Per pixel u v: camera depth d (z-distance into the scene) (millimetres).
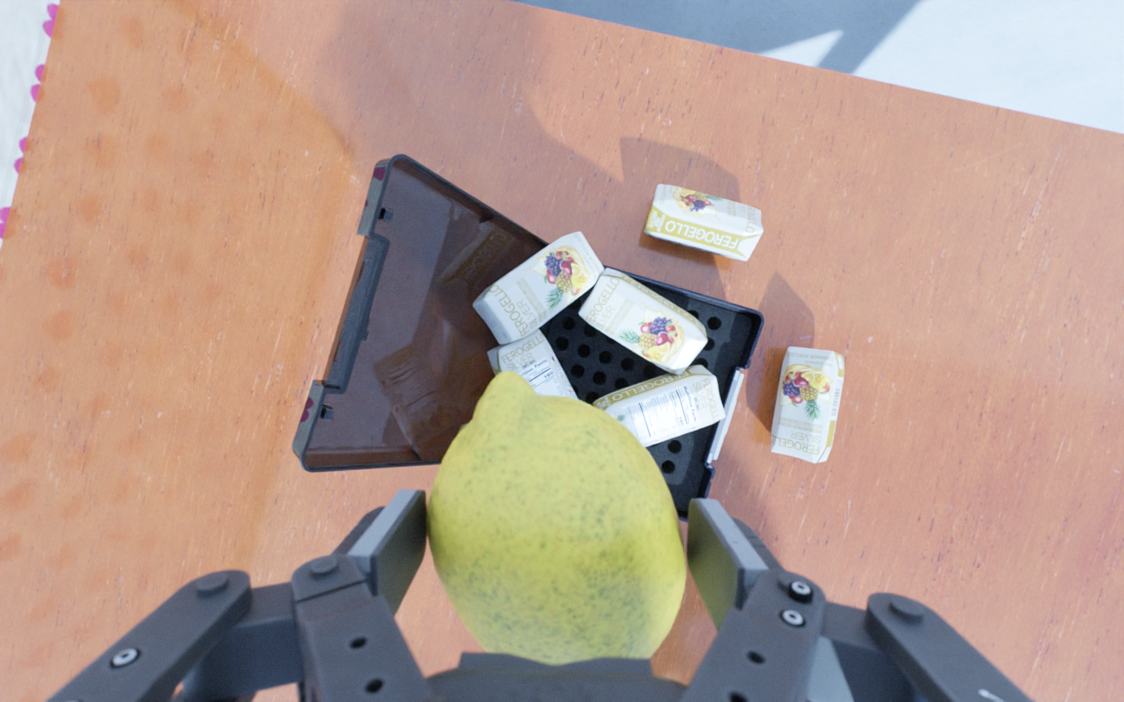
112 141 511
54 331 518
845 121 453
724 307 413
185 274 505
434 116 484
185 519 507
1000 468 443
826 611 93
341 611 75
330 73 492
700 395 370
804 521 457
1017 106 892
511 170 478
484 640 120
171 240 507
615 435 128
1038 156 440
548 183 475
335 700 59
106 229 512
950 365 446
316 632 70
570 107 473
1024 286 441
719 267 463
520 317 340
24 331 520
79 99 514
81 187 514
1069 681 439
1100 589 437
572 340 419
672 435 384
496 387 124
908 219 449
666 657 468
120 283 511
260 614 87
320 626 71
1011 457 443
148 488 510
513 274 346
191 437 506
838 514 455
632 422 373
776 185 458
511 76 478
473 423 130
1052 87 827
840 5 784
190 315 505
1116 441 436
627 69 469
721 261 462
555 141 474
